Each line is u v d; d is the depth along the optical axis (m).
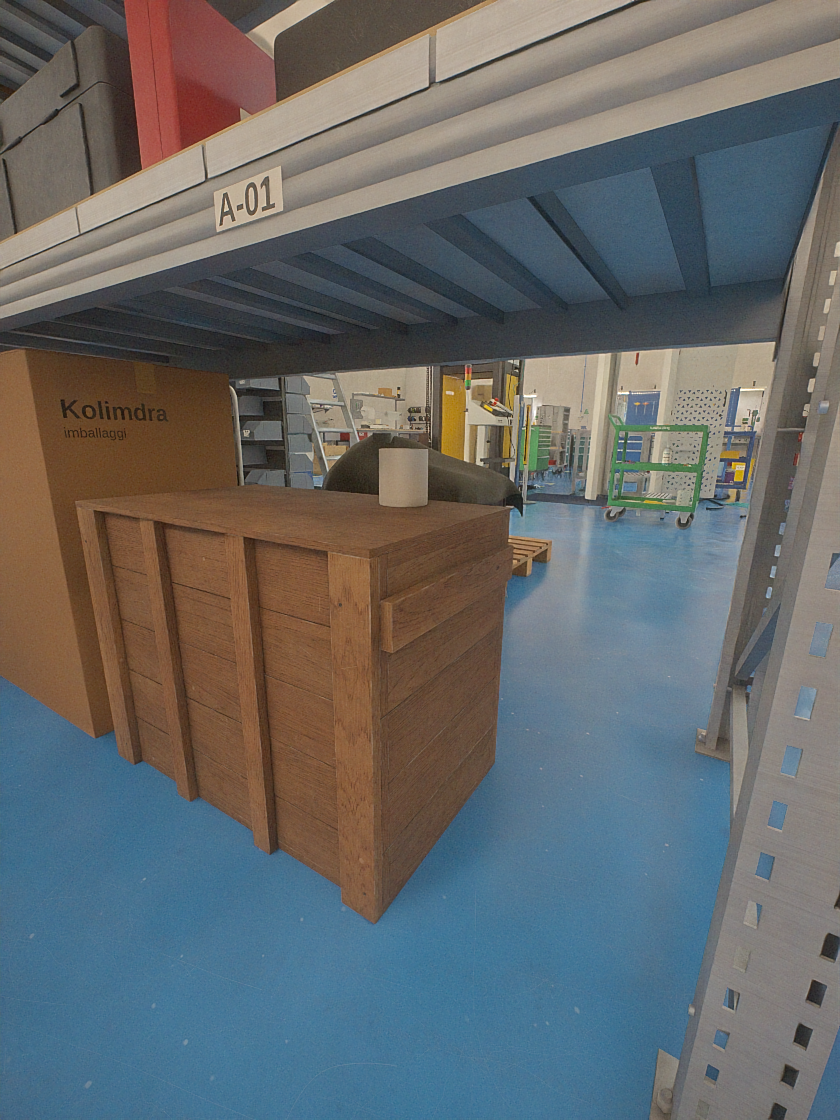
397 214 0.456
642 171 0.578
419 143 0.410
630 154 0.354
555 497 6.205
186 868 0.837
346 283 0.959
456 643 0.845
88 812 0.957
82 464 1.076
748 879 0.397
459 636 0.852
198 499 1.022
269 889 0.801
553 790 1.037
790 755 1.161
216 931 0.731
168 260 0.610
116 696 1.067
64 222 0.711
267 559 0.727
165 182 0.580
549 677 1.529
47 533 1.080
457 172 0.398
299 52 0.703
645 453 6.612
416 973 0.677
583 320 1.147
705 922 0.754
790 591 0.368
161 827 0.924
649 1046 0.597
